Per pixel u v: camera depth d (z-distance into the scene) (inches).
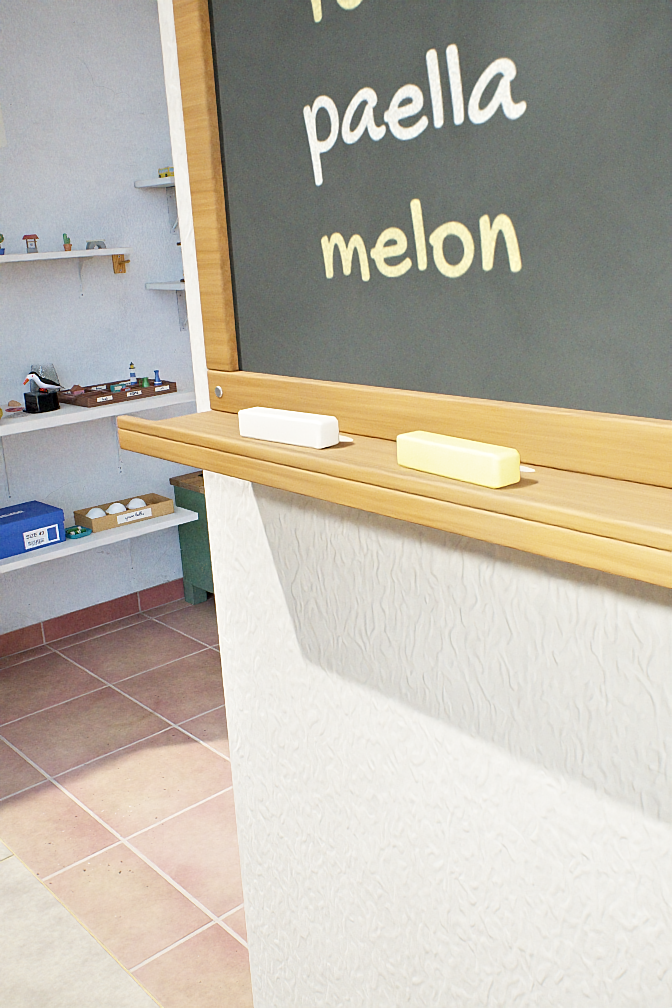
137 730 103.44
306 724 27.76
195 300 27.29
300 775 28.59
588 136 16.54
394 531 23.10
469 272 19.13
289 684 27.97
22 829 87.25
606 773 19.84
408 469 18.92
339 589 25.21
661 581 13.71
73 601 129.00
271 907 31.64
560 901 21.64
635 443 16.80
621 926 20.45
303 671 27.28
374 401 21.55
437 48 18.53
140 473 132.32
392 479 17.46
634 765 19.26
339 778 27.10
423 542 22.43
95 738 102.33
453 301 19.60
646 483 16.83
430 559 22.37
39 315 119.42
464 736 22.82
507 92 17.57
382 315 21.21
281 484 20.04
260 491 26.94
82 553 128.67
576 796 20.59
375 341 21.56
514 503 15.43
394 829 25.69
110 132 121.42
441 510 16.69
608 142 16.29
